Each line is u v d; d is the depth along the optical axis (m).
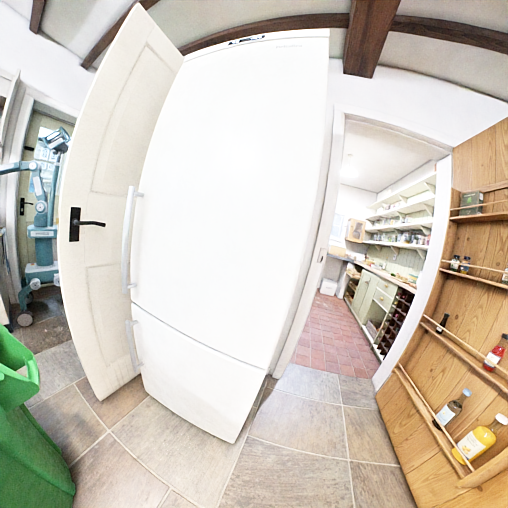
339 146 0.811
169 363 0.536
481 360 0.253
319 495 0.275
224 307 0.421
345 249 3.186
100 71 0.264
